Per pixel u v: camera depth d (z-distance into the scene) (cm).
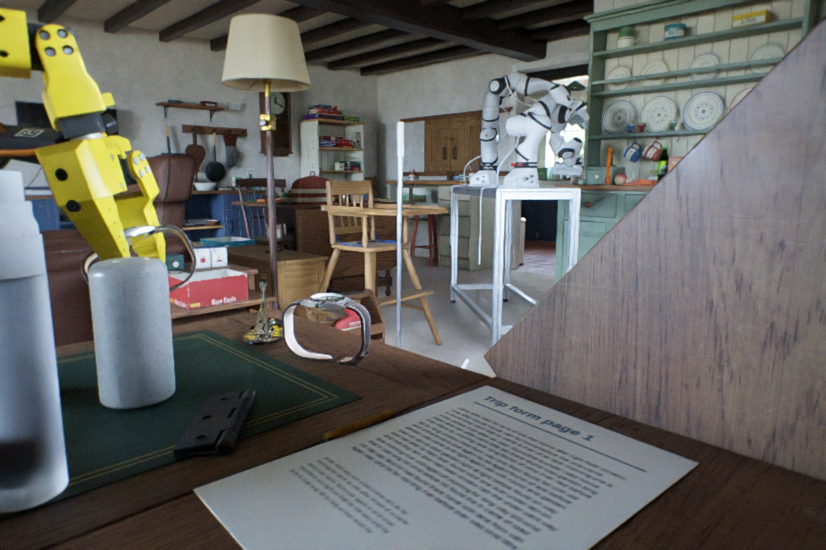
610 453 30.3
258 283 332.8
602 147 389.9
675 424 32.9
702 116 339.8
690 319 31.7
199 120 546.9
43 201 432.3
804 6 285.5
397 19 394.9
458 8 434.3
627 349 34.6
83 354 47.3
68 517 24.5
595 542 22.9
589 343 36.4
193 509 25.2
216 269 240.2
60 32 35.7
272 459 29.7
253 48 245.8
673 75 351.1
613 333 35.1
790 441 28.7
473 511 25.0
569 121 353.6
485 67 572.1
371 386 40.2
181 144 537.6
